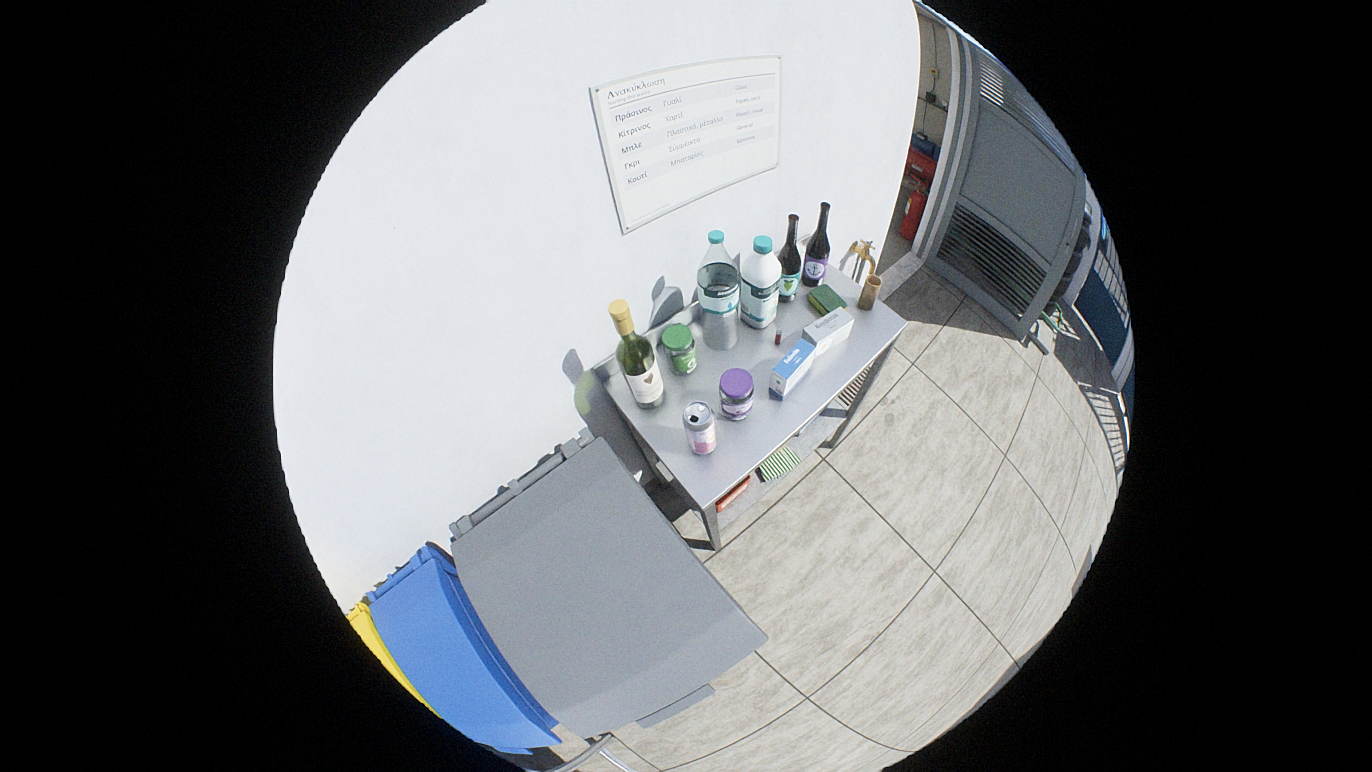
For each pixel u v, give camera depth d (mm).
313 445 356
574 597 588
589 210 579
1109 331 1576
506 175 434
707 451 761
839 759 759
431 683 389
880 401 1787
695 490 743
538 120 403
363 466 506
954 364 1874
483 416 708
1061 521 1212
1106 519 910
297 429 297
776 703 1057
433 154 323
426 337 503
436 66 204
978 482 1489
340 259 289
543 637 538
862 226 1288
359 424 461
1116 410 1435
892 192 1267
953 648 1037
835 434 1576
